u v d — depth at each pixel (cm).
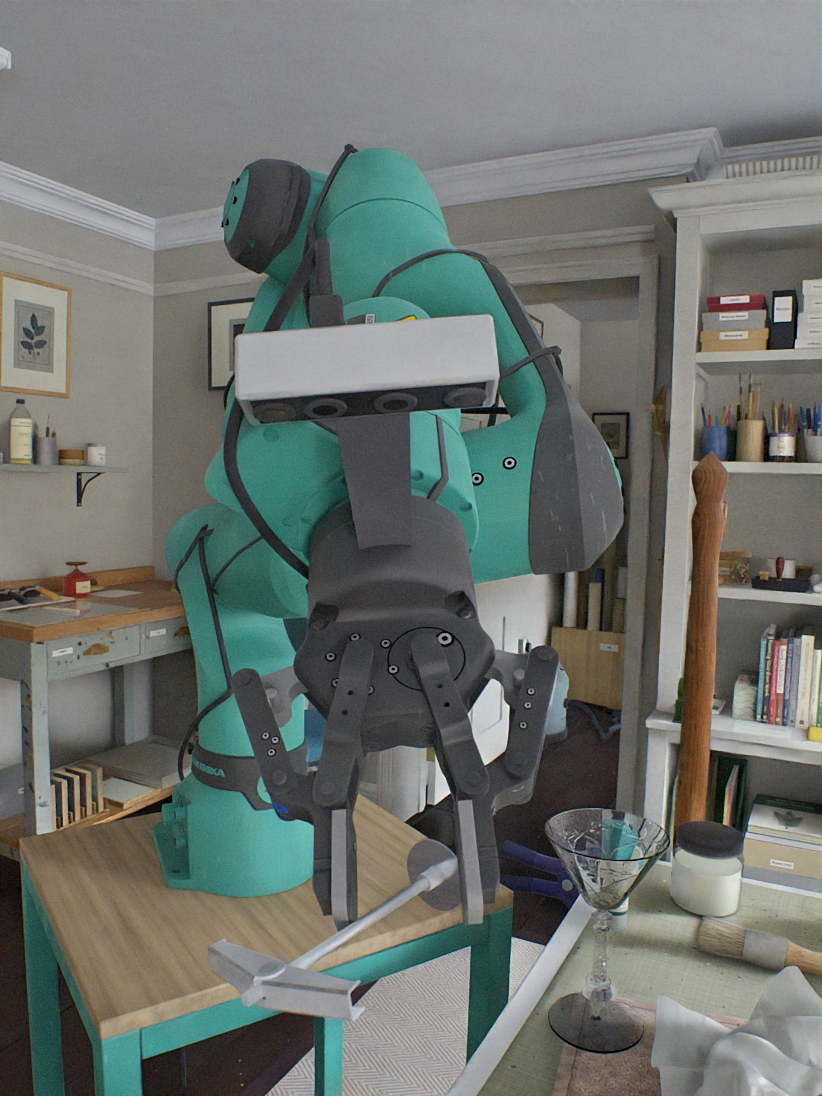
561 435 47.7
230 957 25.3
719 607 257.9
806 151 241.1
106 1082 61.4
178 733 360.4
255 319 82.8
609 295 283.7
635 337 521.7
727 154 250.1
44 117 237.3
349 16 183.0
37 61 203.5
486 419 361.4
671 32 185.1
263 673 81.9
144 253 345.4
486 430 50.3
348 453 31.4
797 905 77.5
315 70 209.0
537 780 370.6
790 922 74.7
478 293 57.6
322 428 35.1
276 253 74.1
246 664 82.0
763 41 186.5
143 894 80.9
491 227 279.3
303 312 81.0
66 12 180.8
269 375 28.0
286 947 72.4
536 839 308.0
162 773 299.0
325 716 33.9
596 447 48.0
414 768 327.3
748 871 226.0
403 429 30.8
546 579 501.8
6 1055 180.9
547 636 510.4
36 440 293.7
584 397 539.5
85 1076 175.9
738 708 230.4
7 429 292.9
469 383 28.1
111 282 329.0
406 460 31.8
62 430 314.5
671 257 252.6
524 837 310.1
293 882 83.3
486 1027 83.3
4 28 187.1
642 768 266.7
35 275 298.7
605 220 261.3
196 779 85.3
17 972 213.3
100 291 326.1
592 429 49.0
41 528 308.7
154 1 177.0
